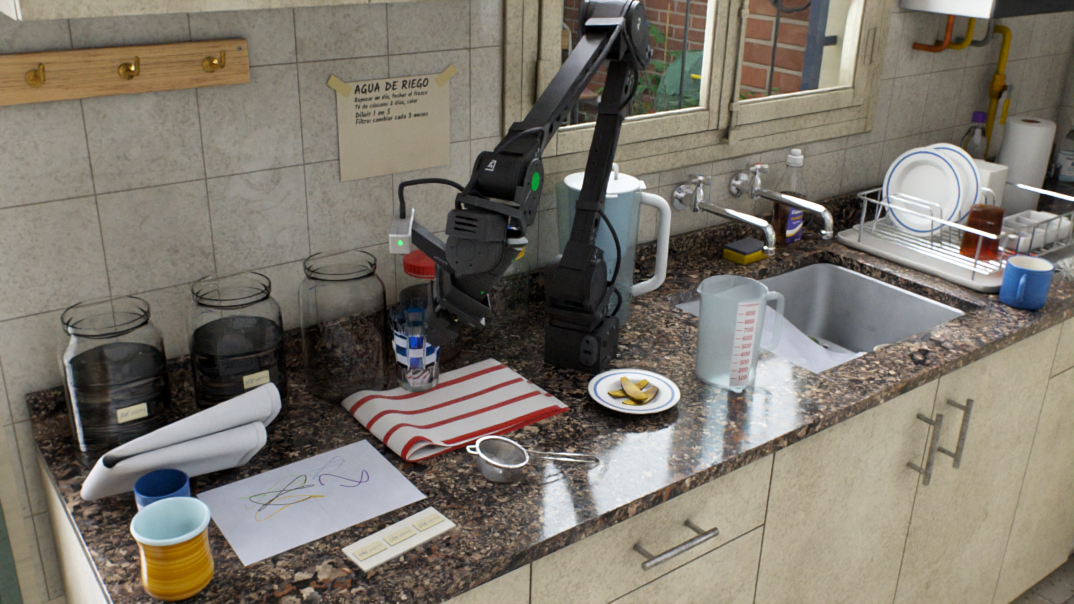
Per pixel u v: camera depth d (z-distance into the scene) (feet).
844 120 7.219
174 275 4.567
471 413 4.601
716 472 4.306
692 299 6.221
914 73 7.620
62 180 4.138
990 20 7.542
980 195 6.684
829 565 5.400
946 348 5.448
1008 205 7.810
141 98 4.223
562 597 4.070
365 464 4.218
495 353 5.261
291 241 4.872
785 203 6.419
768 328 6.610
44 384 4.369
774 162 6.944
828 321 7.030
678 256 6.561
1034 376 6.243
